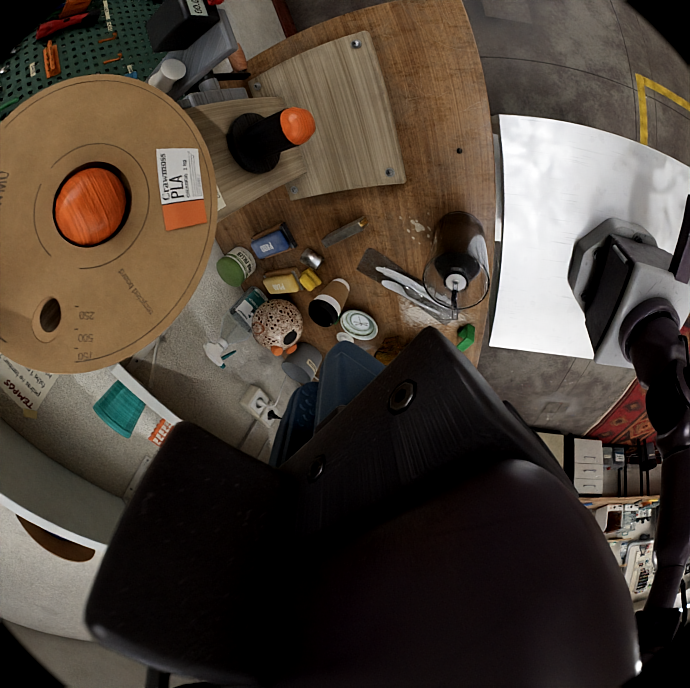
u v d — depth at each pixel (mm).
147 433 502
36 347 66
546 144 241
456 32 131
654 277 160
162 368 544
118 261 108
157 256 132
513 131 256
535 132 236
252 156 251
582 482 1473
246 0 289
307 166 364
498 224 913
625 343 230
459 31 128
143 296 129
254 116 231
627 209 217
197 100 178
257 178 284
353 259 503
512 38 323
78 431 329
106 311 107
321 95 259
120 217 100
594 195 248
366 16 145
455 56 163
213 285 661
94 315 99
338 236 425
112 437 410
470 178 297
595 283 317
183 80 109
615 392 1271
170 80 95
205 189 152
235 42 86
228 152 232
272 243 507
